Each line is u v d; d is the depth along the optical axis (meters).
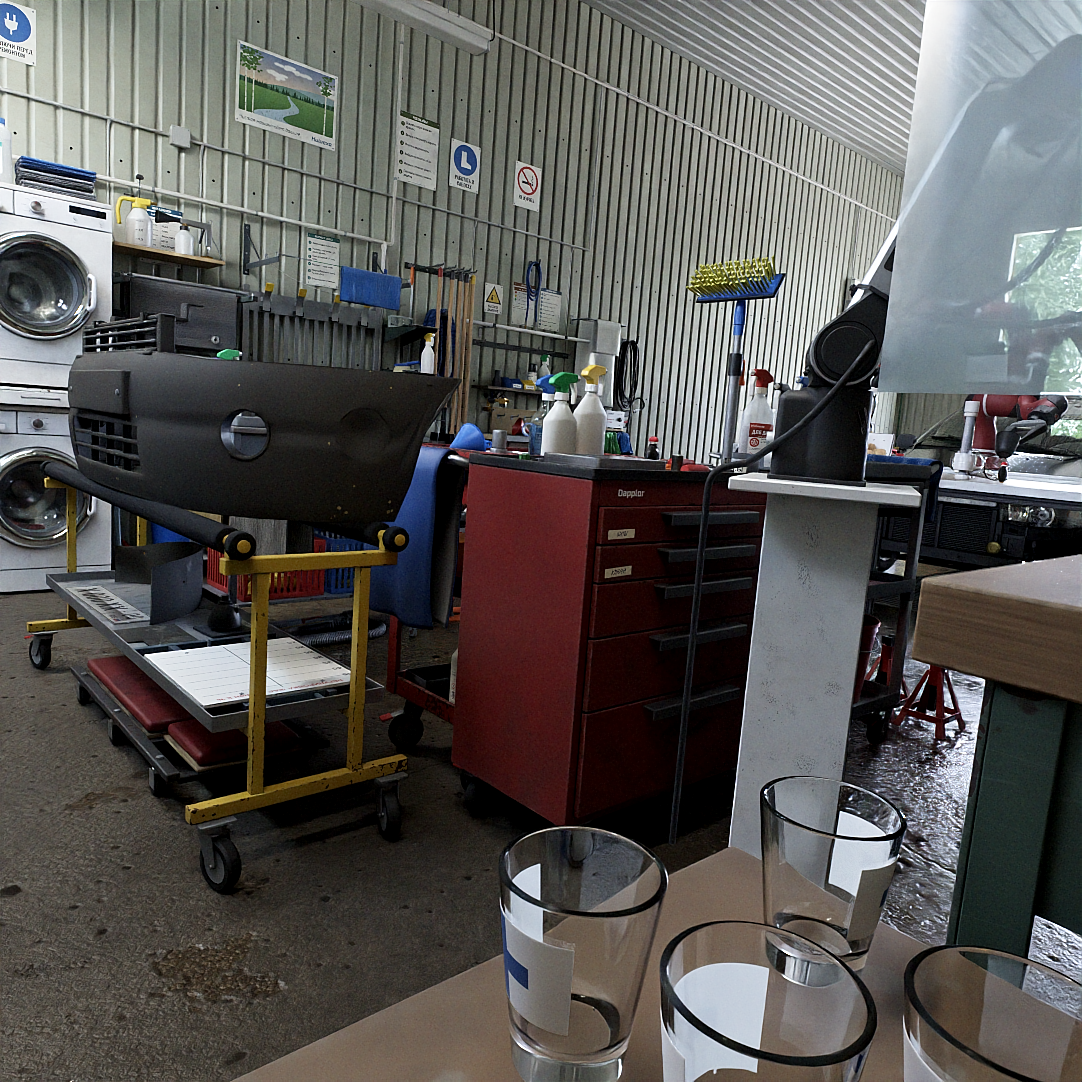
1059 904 0.320
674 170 6.881
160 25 4.247
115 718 2.158
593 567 1.603
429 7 3.993
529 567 1.698
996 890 0.333
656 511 1.667
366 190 5.114
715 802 2.135
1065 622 0.308
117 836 1.757
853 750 2.575
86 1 4.020
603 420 2.180
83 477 2.315
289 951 1.426
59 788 1.949
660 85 6.634
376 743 2.354
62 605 3.608
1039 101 0.699
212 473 1.700
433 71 5.292
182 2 4.300
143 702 2.214
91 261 3.729
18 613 3.428
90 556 3.908
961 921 0.344
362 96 5.006
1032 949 1.595
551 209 6.105
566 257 6.253
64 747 2.175
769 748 0.814
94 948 1.398
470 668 1.865
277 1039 1.226
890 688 2.643
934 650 0.344
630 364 6.849
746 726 0.820
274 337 4.800
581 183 6.242
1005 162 8.592
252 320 4.772
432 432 5.523
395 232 5.286
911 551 2.577
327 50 4.829
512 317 5.998
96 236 3.727
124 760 2.124
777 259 8.008
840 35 6.237
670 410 7.304
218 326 4.316
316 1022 1.266
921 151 8.456
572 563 1.601
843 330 0.755
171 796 1.951
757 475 0.849
